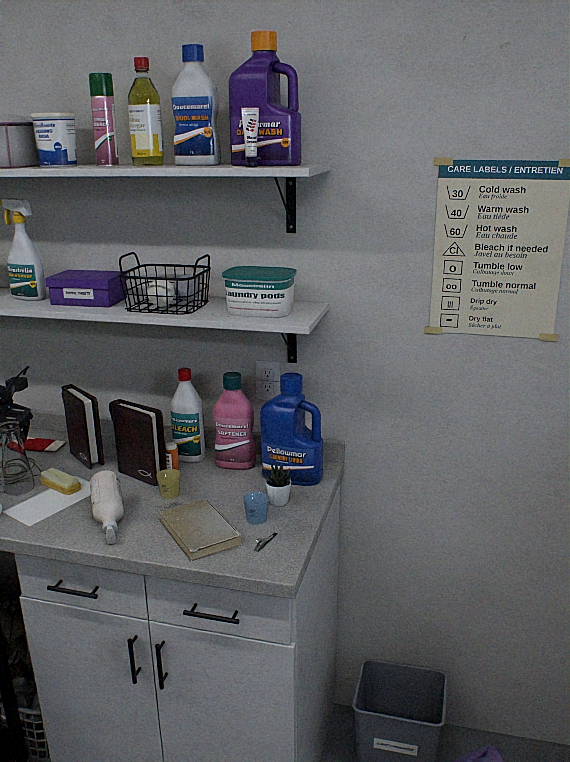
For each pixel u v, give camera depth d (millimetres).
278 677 1536
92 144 1811
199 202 1789
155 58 1693
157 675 1633
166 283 1662
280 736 1597
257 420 1960
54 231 1926
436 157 1599
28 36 1756
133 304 1795
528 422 1758
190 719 1655
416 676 1989
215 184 1762
